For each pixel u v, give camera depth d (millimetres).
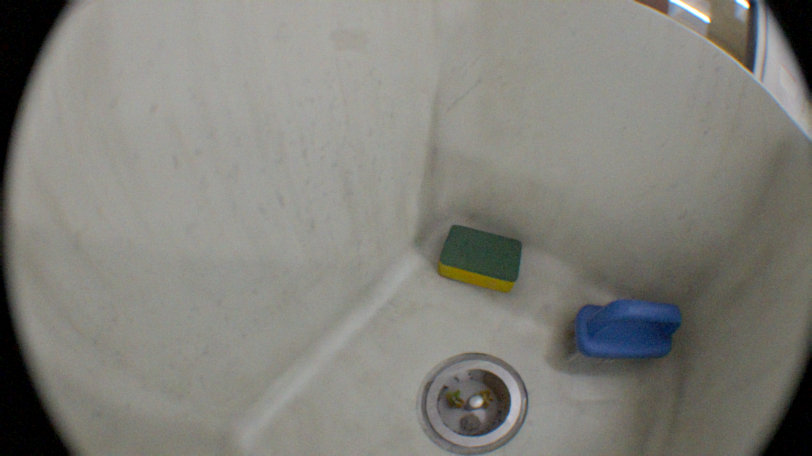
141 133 74
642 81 163
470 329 280
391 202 277
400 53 205
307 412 204
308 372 232
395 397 225
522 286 318
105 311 67
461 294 313
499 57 242
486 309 298
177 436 95
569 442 172
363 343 265
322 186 195
